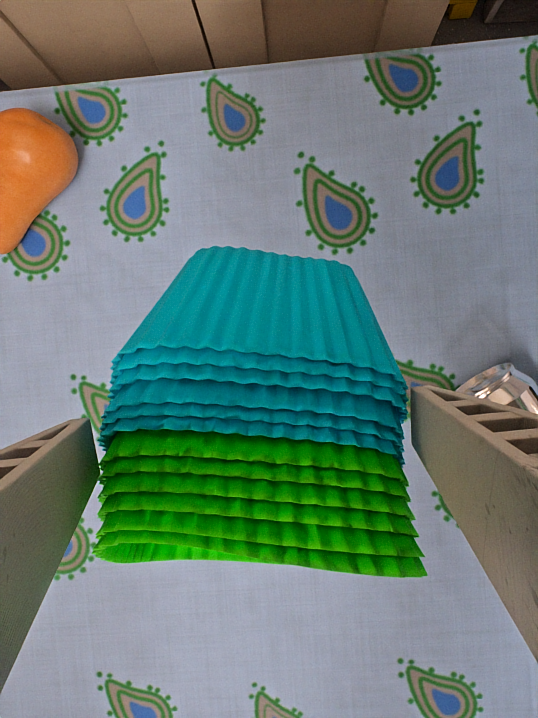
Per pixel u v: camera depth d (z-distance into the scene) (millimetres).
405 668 457
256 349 105
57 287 461
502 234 440
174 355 108
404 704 458
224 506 97
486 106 438
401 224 444
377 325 125
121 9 583
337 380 107
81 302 460
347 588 457
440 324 445
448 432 97
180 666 467
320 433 104
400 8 597
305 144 446
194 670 466
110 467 109
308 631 460
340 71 443
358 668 459
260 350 105
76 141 456
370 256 446
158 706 469
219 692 466
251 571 461
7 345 465
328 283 122
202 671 466
